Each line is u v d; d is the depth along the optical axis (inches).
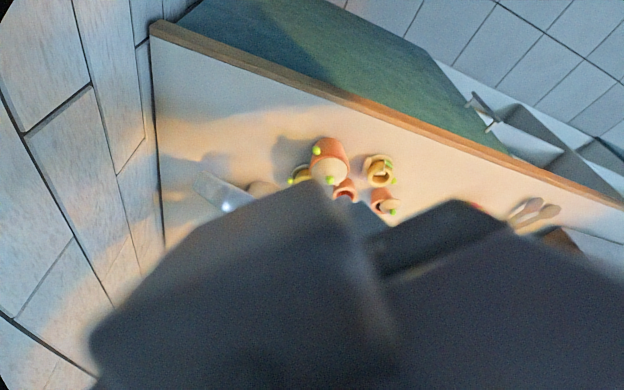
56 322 12.65
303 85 16.57
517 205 26.22
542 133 46.73
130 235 19.36
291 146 20.11
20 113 7.98
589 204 26.40
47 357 12.54
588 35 46.99
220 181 5.40
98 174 13.11
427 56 41.07
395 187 23.80
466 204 2.48
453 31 46.09
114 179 14.86
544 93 55.24
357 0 42.42
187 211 25.65
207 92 16.73
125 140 15.08
